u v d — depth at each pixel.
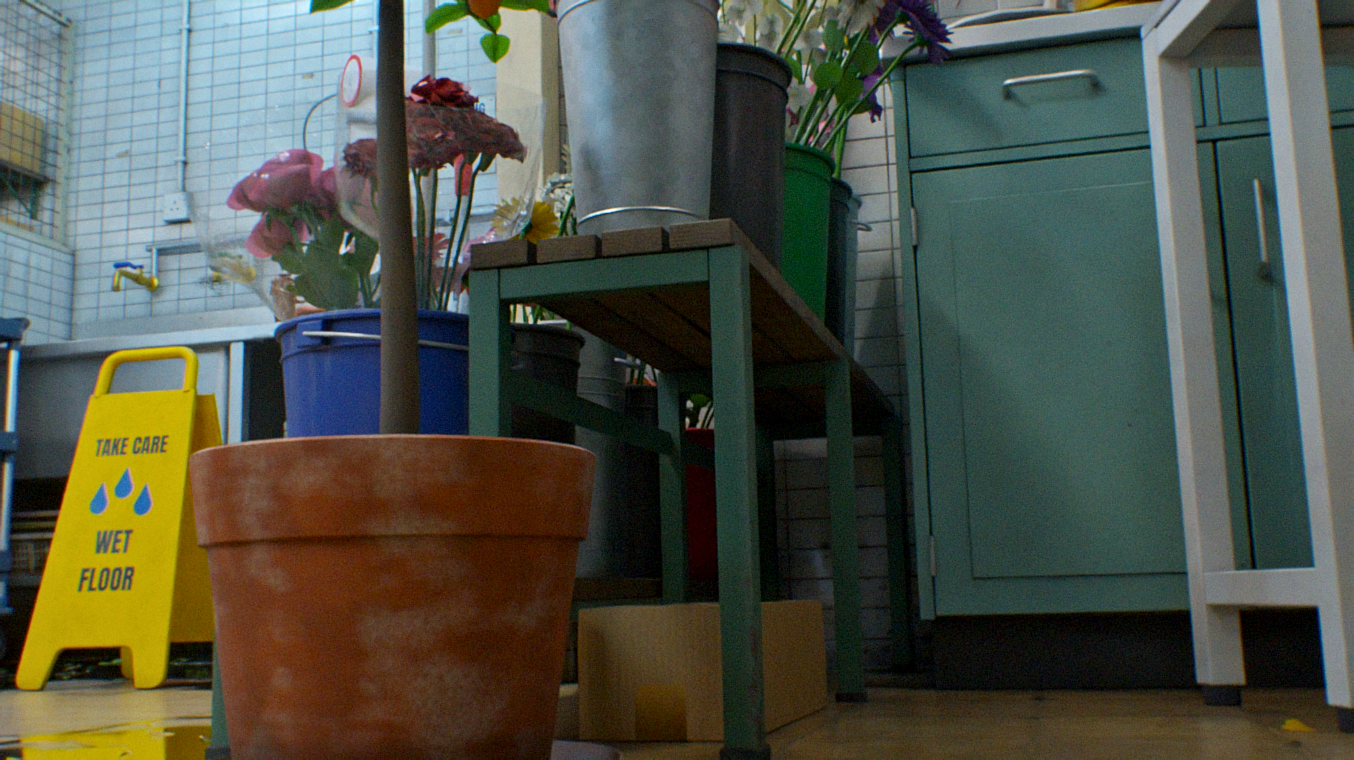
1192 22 1.418
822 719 1.371
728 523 1.060
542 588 0.849
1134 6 1.719
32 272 4.233
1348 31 1.520
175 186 4.358
